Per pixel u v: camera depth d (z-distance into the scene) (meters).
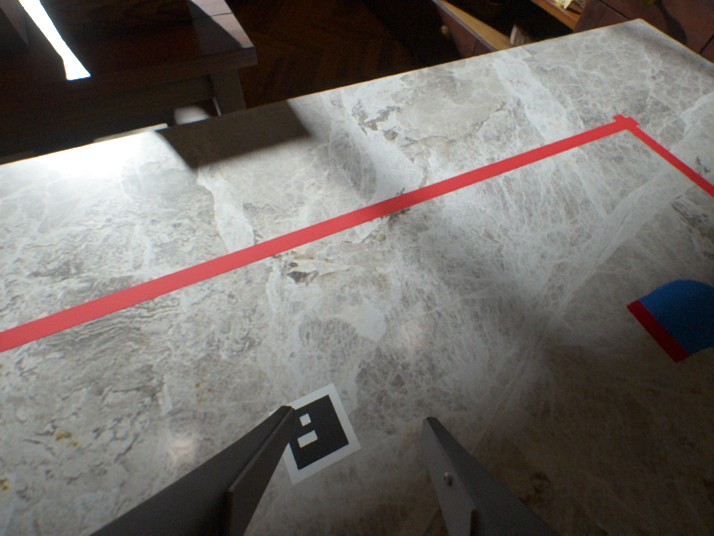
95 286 0.414
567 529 0.330
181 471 0.329
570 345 0.424
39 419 0.341
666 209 0.554
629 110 0.683
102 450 0.332
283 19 2.231
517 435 0.368
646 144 0.633
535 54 0.761
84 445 0.333
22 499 0.309
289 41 2.110
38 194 0.473
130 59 0.643
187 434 0.344
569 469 0.356
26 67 0.608
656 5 0.985
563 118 0.653
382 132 0.593
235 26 0.727
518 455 0.359
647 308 0.455
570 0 1.238
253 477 0.081
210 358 0.383
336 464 0.342
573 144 0.617
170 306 0.409
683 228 0.536
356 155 0.560
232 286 0.428
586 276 0.477
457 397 0.383
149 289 0.417
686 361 0.426
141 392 0.360
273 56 2.018
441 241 0.487
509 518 0.065
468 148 0.590
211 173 0.516
